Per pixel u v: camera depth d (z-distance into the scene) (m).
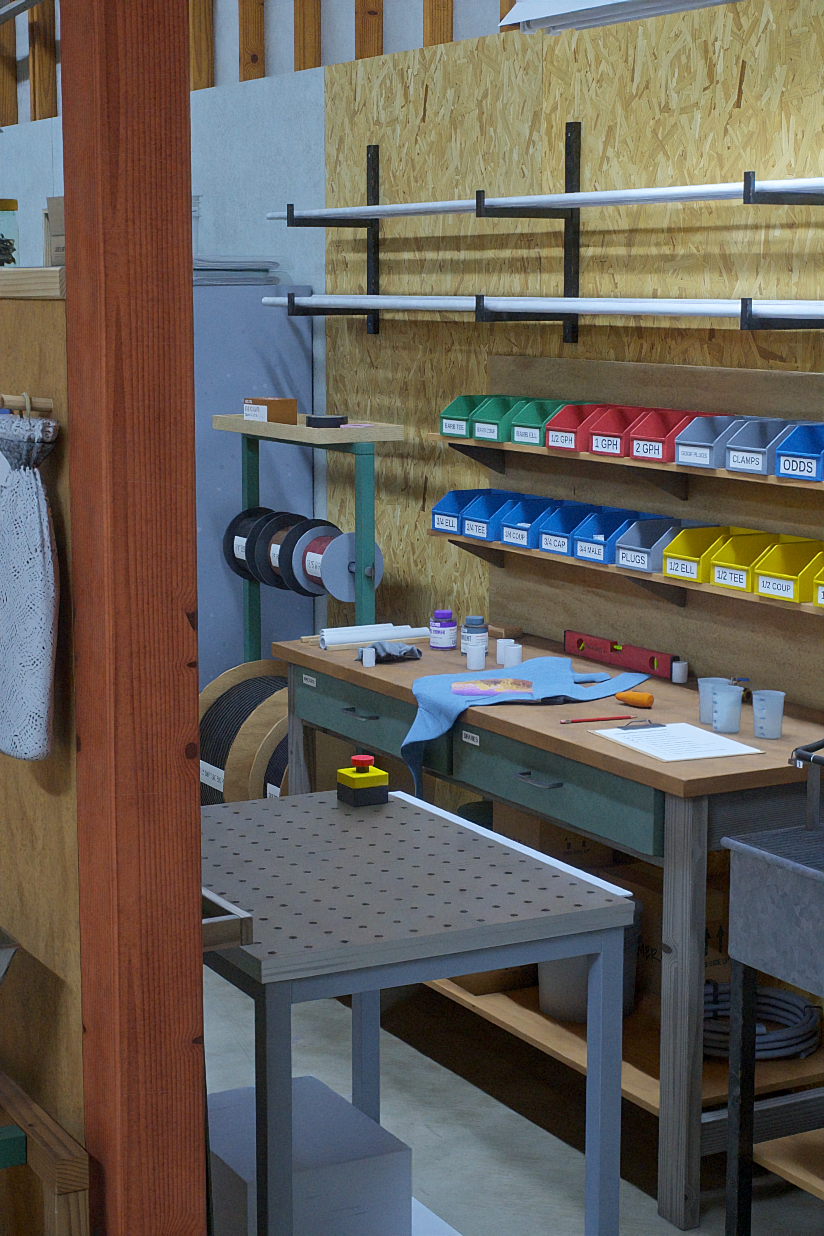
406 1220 3.489
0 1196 3.146
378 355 6.379
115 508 2.587
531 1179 4.466
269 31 7.057
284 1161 3.014
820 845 3.941
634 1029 4.716
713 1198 4.373
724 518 4.950
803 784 4.253
